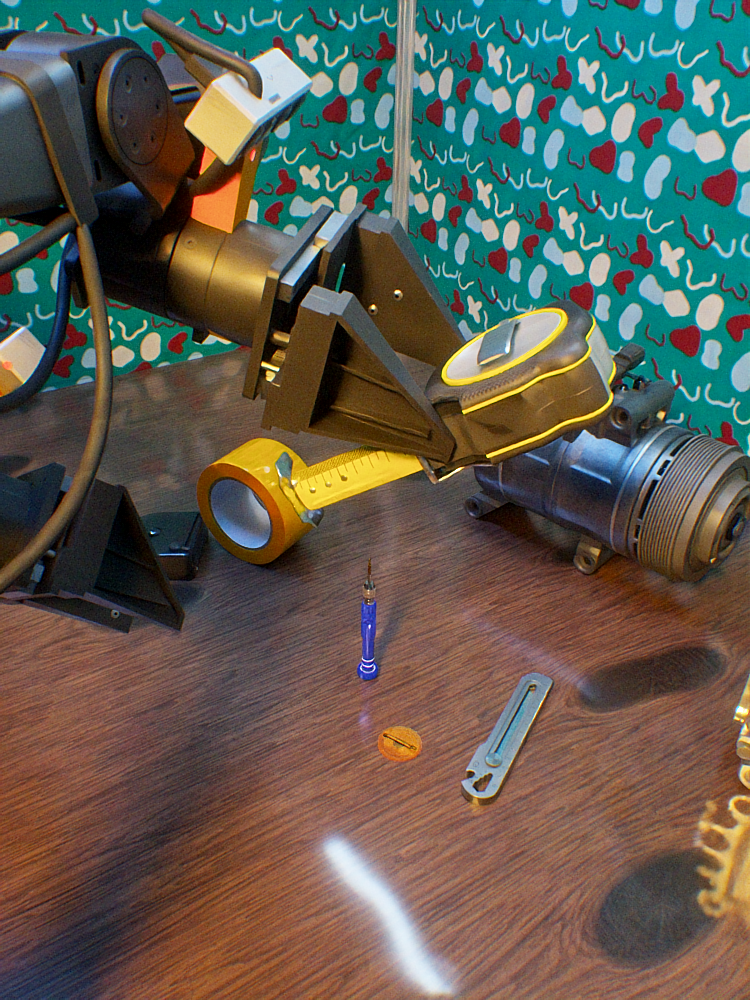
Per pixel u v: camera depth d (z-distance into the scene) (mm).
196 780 672
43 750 694
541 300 1190
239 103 369
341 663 781
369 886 599
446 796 663
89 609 583
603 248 1072
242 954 559
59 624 819
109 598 501
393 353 419
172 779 672
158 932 570
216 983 543
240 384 1259
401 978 547
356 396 435
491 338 451
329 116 1266
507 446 431
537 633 819
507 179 1180
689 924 581
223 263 433
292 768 683
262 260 434
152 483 1030
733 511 787
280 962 555
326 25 1203
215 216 434
